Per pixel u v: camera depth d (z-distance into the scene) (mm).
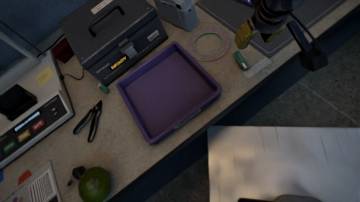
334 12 526
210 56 579
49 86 705
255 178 528
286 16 312
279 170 520
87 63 559
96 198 435
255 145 566
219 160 577
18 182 580
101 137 568
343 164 485
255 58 535
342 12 519
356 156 484
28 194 550
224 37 596
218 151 589
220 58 570
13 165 620
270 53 525
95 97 649
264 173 527
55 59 805
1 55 898
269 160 538
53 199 519
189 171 1249
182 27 667
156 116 541
